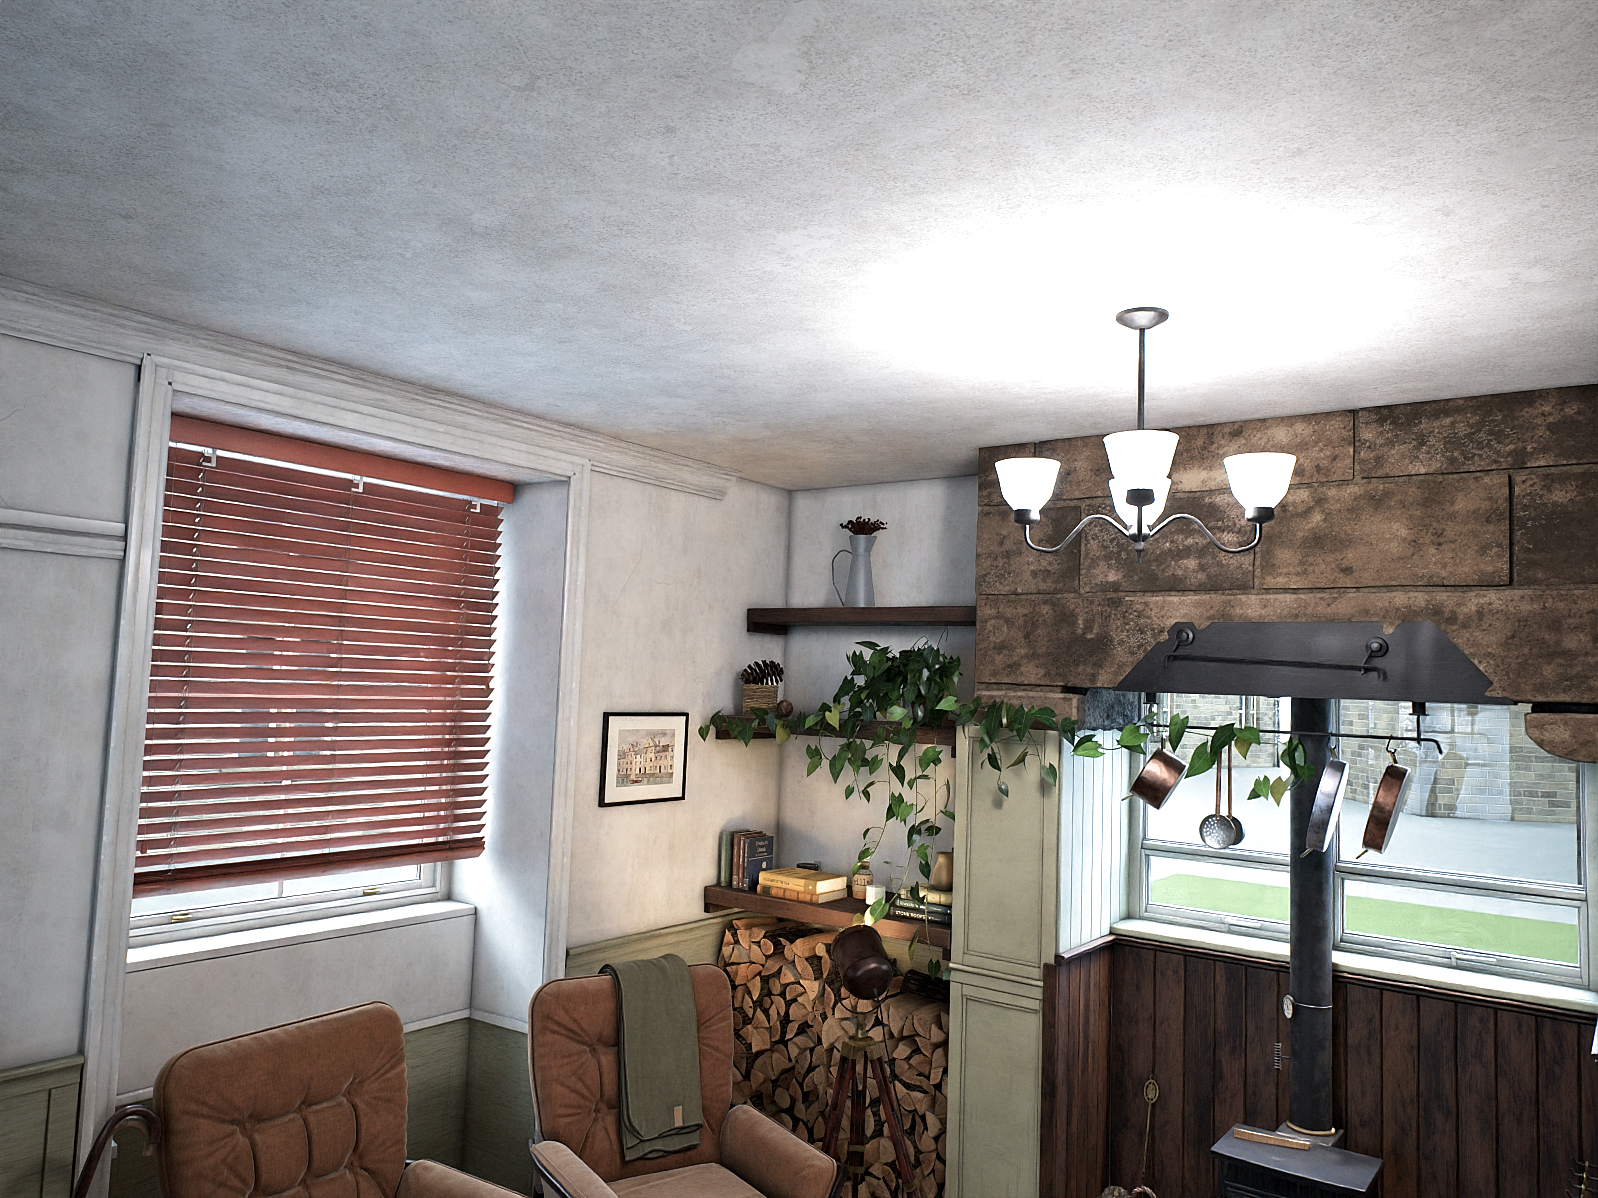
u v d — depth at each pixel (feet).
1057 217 6.459
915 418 11.414
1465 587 9.790
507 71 5.111
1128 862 13.209
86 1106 8.660
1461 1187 10.583
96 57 5.122
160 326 9.027
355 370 10.314
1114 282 7.444
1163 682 11.211
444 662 12.448
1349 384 9.618
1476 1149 10.538
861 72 5.009
